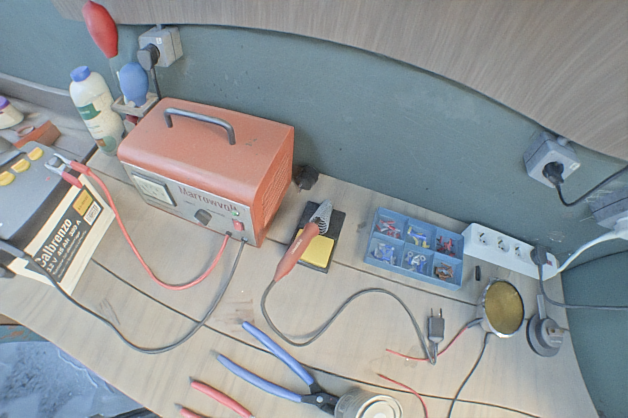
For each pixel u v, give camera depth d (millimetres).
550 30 201
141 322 394
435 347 404
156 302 416
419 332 421
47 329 352
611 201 337
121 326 383
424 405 356
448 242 518
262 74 434
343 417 312
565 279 535
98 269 429
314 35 314
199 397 344
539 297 448
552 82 235
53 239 339
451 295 465
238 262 471
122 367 346
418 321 438
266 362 388
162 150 378
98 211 443
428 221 548
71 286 391
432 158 459
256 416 340
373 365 395
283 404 354
